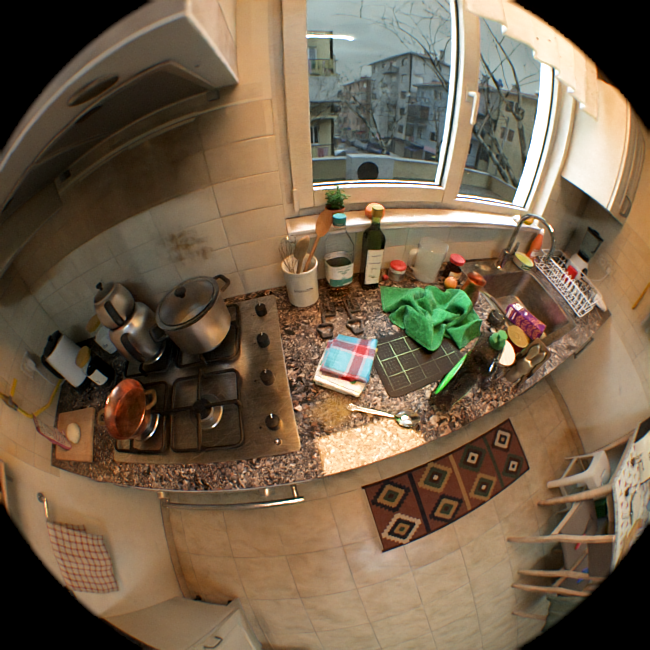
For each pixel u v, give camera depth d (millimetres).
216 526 904
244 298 764
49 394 400
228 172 453
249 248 649
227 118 342
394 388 555
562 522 445
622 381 612
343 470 437
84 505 334
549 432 1139
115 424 408
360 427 499
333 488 1108
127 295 457
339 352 592
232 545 837
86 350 443
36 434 251
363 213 694
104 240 431
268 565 777
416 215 702
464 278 831
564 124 335
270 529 935
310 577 740
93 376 462
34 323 364
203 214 517
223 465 433
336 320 697
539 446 1093
